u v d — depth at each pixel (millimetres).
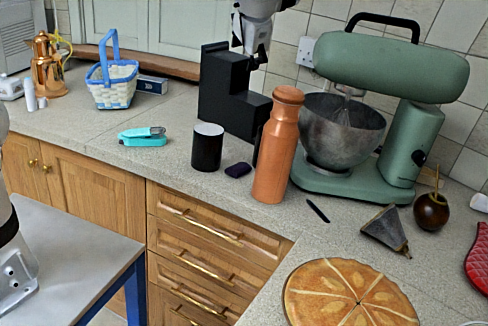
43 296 694
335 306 579
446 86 641
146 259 1267
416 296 694
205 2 1083
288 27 990
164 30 1240
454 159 959
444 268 748
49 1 1368
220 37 1144
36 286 695
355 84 696
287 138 714
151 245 1201
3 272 640
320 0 884
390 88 676
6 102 1217
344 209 851
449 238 815
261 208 836
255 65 807
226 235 941
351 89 711
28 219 828
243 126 999
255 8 623
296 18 957
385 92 696
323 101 862
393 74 645
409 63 627
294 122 696
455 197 936
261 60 758
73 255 759
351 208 856
